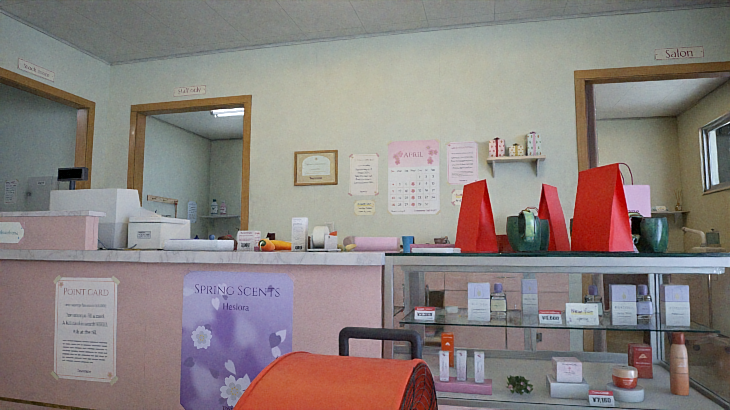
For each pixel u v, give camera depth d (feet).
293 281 4.478
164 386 4.711
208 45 12.147
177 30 11.267
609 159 18.842
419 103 11.073
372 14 10.531
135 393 4.782
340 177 11.366
